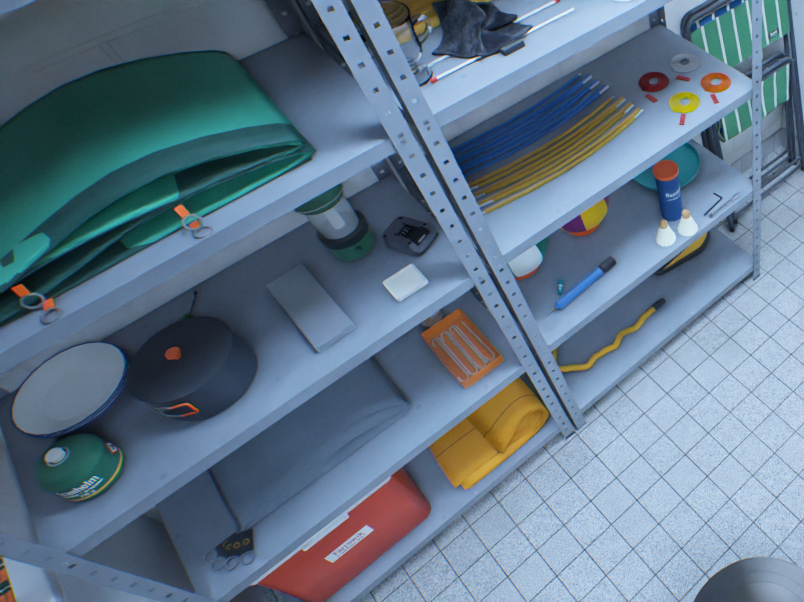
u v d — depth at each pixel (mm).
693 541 2037
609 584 1963
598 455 2202
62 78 1122
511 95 1840
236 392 1295
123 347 1382
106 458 1186
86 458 1157
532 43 1323
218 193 1075
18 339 912
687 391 2342
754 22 1718
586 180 1671
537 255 1906
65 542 1143
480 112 1797
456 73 1266
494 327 1899
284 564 1638
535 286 1985
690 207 2173
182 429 1271
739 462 2188
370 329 1408
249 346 1366
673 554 2014
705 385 2356
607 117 1815
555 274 2011
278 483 1575
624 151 1734
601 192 1659
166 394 1209
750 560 1445
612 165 1703
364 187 1667
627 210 2166
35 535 1243
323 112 1200
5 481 1297
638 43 2019
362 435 1699
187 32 1219
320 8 958
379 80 1083
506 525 2066
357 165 1141
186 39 1224
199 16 1219
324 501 1600
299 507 1591
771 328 2497
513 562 2000
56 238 924
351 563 1831
